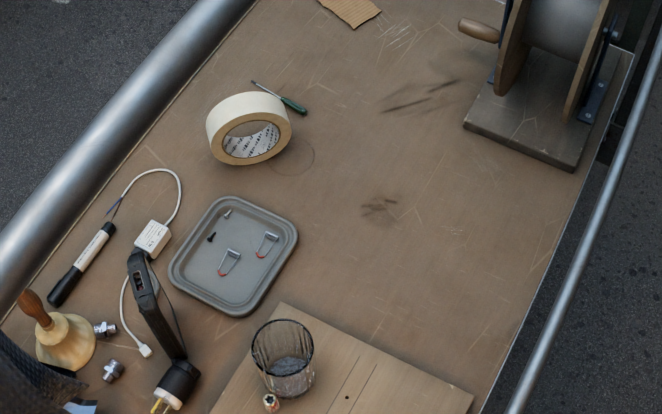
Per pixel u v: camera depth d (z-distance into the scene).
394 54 1.144
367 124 1.077
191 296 0.953
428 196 1.012
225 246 0.985
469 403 0.847
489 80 1.079
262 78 1.131
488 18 1.177
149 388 0.892
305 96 1.109
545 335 0.512
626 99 1.006
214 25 0.250
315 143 1.064
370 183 1.026
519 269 0.951
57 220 0.214
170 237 0.995
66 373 0.871
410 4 1.199
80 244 0.999
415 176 1.029
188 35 0.245
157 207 1.023
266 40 1.171
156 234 0.976
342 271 0.961
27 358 0.286
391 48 1.150
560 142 1.024
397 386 0.863
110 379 0.885
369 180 1.029
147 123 0.236
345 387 0.865
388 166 1.039
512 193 1.008
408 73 1.123
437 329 0.915
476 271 0.952
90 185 0.222
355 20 1.179
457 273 0.952
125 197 1.034
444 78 1.115
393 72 1.125
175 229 1.004
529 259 0.957
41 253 0.212
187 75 0.245
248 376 0.877
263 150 1.038
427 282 0.948
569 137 1.027
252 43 1.169
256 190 1.029
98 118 0.229
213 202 1.007
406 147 1.054
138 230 1.006
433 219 0.994
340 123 1.080
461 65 1.127
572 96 0.886
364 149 1.055
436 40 1.155
